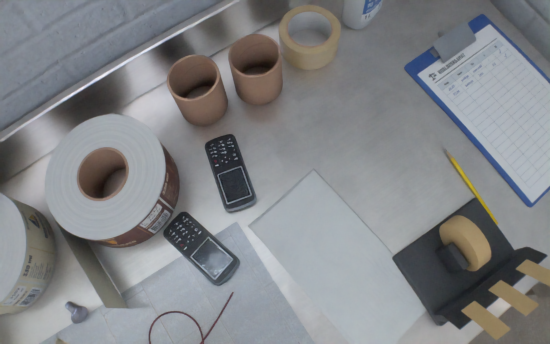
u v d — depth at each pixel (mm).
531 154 640
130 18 636
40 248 569
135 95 690
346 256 597
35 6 509
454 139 656
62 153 578
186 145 667
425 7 749
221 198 620
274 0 691
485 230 584
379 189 632
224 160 639
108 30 629
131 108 694
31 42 553
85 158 573
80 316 561
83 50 631
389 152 652
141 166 567
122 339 566
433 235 584
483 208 596
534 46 783
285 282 590
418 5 751
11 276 518
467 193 625
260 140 666
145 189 555
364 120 672
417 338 556
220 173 633
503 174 630
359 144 658
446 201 622
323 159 652
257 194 636
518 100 674
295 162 651
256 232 613
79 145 581
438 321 544
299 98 689
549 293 1183
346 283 584
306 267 593
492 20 737
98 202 551
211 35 676
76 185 560
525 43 718
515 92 679
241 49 649
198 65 642
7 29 509
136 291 590
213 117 660
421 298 558
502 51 709
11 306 538
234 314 576
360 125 669
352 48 720
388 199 626
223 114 679
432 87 686
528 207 613
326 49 663
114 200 551
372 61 710
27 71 592
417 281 563
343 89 693
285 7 726
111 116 595
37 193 648
